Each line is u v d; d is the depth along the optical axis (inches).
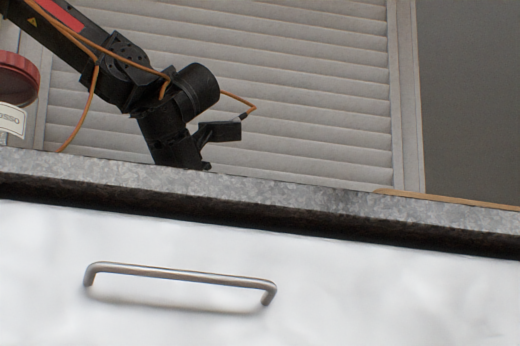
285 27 79.24
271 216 46.72
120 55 63.73
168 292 44.88
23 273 43.96
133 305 44.35
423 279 47.51
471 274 48.09
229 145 74.70
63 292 43.97
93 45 61.17
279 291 45.90
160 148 64.33
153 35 76.56
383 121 77.62
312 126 76.18
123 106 65.22
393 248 47.83
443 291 47.47
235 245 46.35
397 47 80.33
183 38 76.97
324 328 45.64
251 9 79.39
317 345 45.27
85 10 76.28
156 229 45.91
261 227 47.52
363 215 46.80
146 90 65.33
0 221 44.65
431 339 46.43
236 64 76.99
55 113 72.69
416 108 79.85
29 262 44.19
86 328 43.56
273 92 76.86
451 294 47.49
